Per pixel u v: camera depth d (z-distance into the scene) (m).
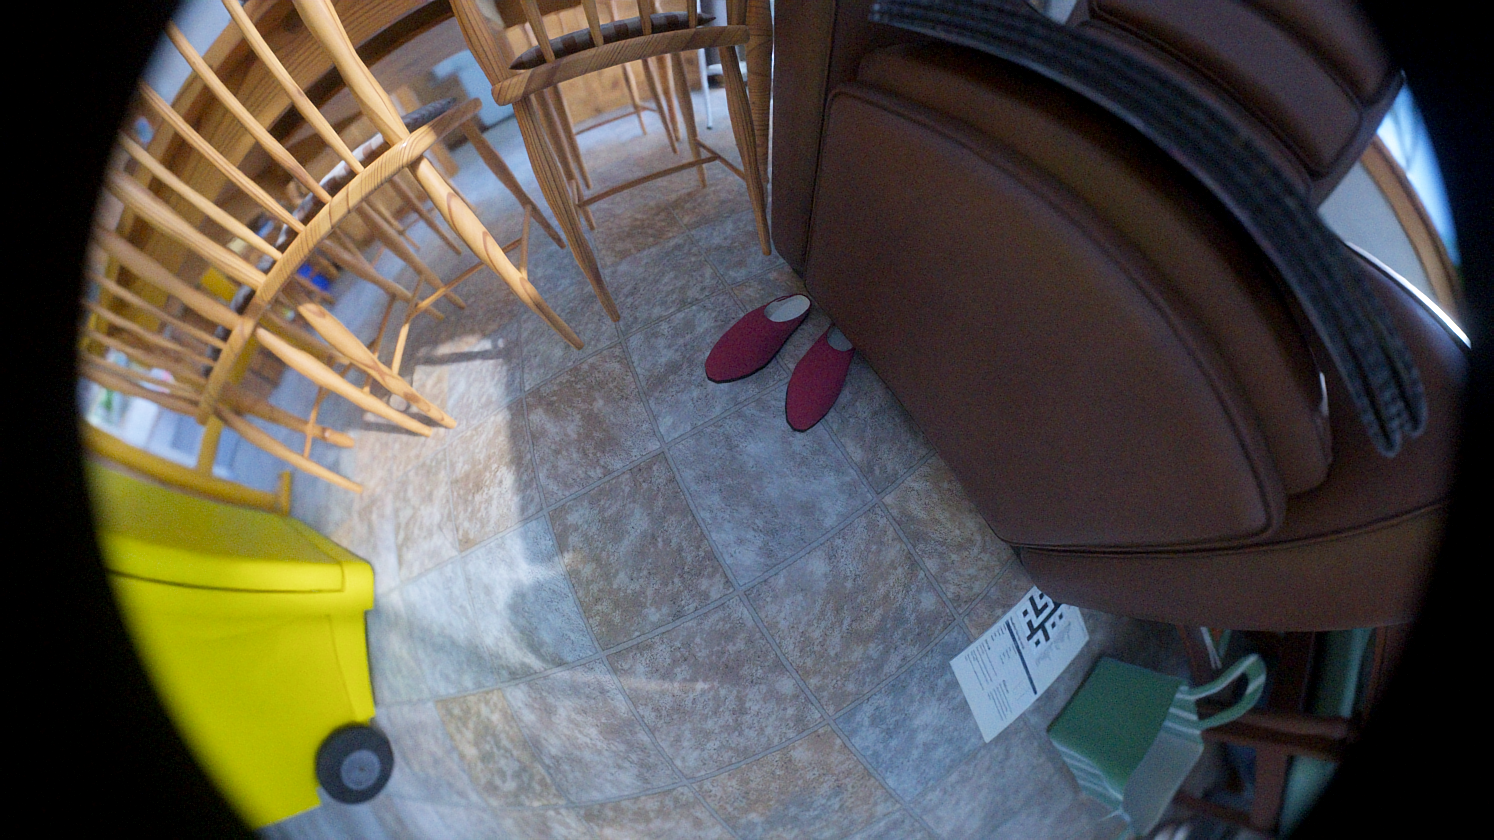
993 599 0.313
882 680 0.270
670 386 0.485
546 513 0.371
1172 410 0.085
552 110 0.393
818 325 0.549
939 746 0.201
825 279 0.402
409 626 0.214
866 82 0.196
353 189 0.109
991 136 0.141
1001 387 0.213
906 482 0.412
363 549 0.254
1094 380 0.132
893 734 0.223
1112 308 0.108
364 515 0.291
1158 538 0.096
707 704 0.254
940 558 0.353
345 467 0.330
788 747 0.221
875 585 0.341
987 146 0.138
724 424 0.455
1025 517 0.227
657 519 0.382
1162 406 0.091
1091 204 0.108
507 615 0.280
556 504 0.380
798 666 0.287
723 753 0.214
